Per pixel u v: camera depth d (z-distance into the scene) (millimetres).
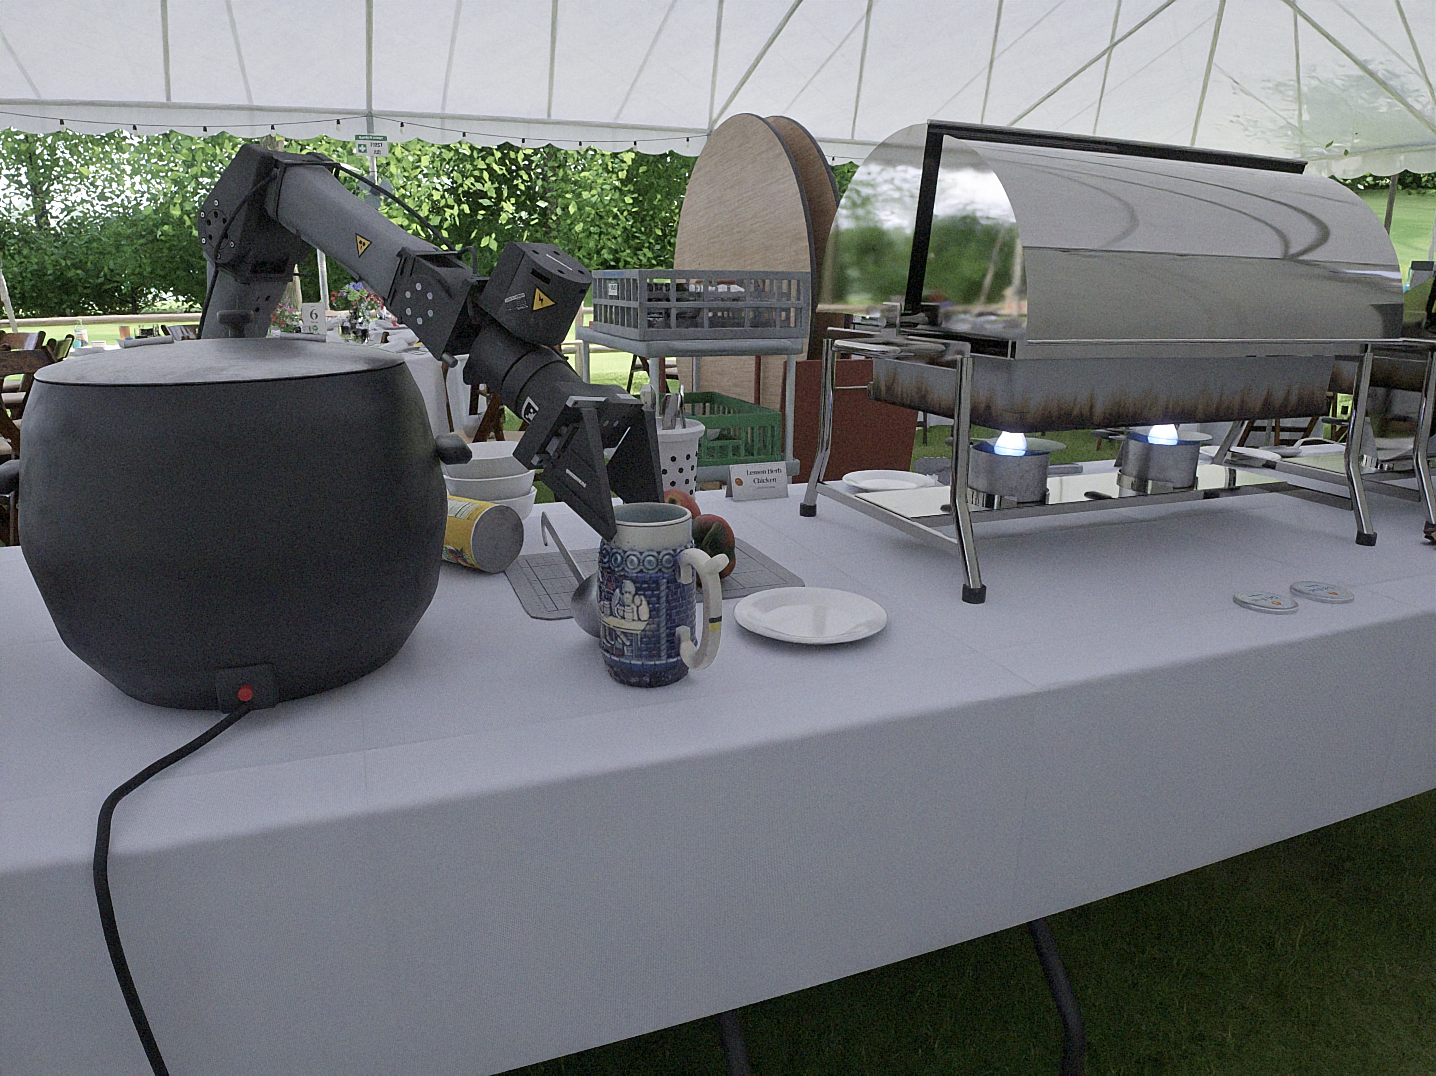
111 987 540
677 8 6716
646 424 772
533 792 609
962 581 1014
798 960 733
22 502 644
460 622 882
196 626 629
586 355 3191
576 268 746
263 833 551
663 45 7172
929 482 1440
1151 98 8868
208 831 542
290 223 822
